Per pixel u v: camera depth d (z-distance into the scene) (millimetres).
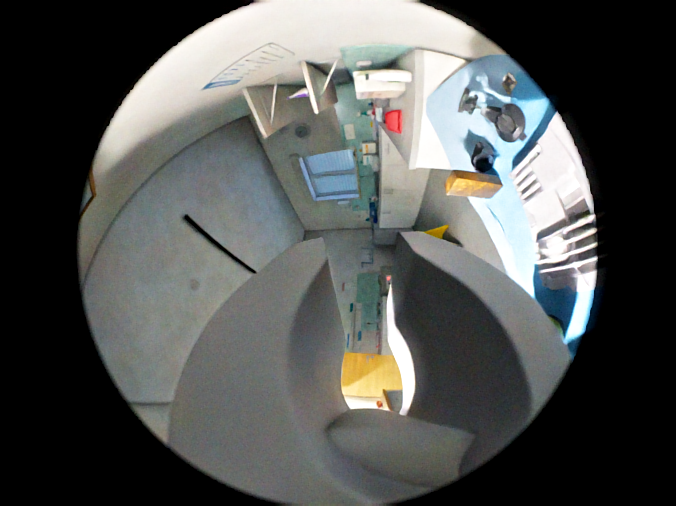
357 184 3196
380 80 376
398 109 618
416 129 500
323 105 619
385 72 330
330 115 1809
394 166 1952
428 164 643
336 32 130
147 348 482
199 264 1308
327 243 4227
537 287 96
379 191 2411
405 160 735
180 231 1055
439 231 1686
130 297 459
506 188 157
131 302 460
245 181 2035
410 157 641
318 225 4362
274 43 128
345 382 2154
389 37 147
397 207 2665
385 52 269
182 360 811
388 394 1160
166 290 856
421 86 321
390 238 3477
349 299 3251
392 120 718
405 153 708
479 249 1027
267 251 2744
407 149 659
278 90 630
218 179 1503
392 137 926
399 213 2792
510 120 79
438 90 248
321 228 4474
